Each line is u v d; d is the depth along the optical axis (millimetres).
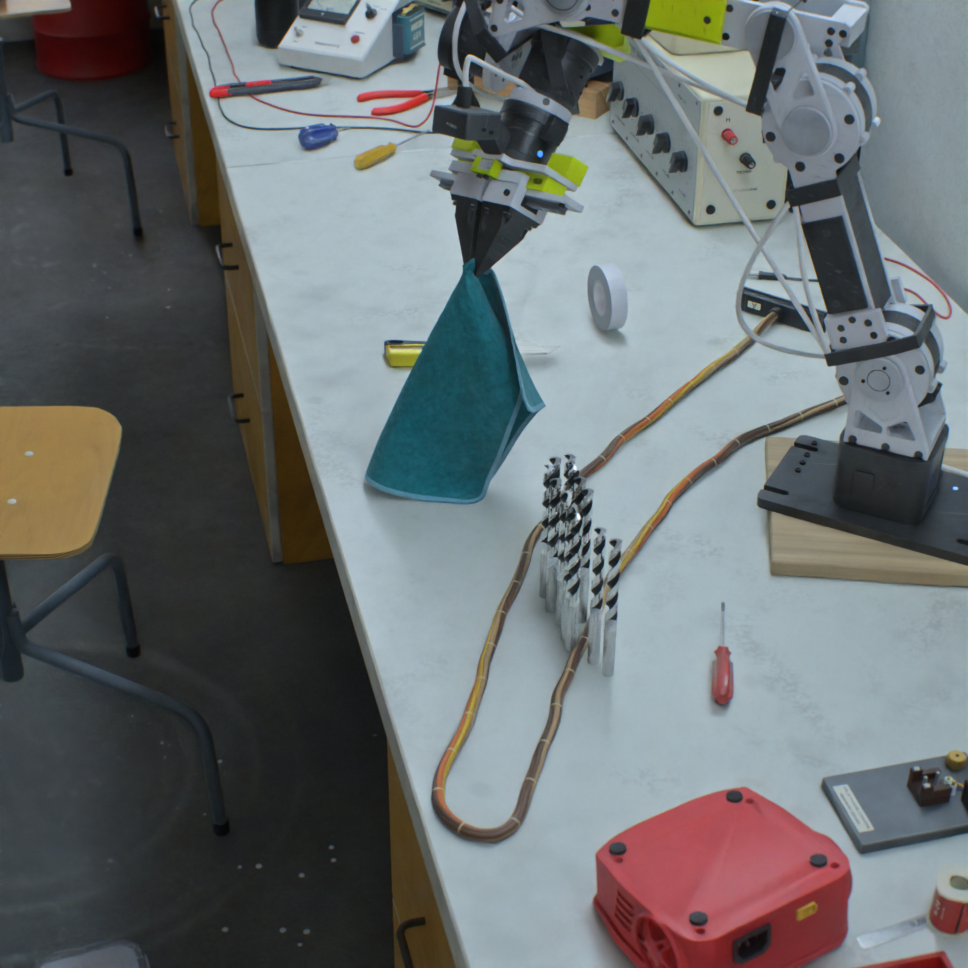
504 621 1454
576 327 1911
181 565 3088
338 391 1791
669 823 1189
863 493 1543
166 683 2810
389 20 2594
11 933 2350
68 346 3780
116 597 3007
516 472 1660
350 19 2605
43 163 4664
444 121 1447
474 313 1521
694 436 1717
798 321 1903
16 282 4048
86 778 2617
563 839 1245
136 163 4658
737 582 1510
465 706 1370
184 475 3339
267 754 2667
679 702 1374
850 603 1484
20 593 3015
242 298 3024
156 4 5592
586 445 1702
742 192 2110
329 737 2701
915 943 1158
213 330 3842
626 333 1899
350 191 2226
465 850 1236
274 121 2436
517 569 1511
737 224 2144
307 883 2437
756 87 1398
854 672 1405
